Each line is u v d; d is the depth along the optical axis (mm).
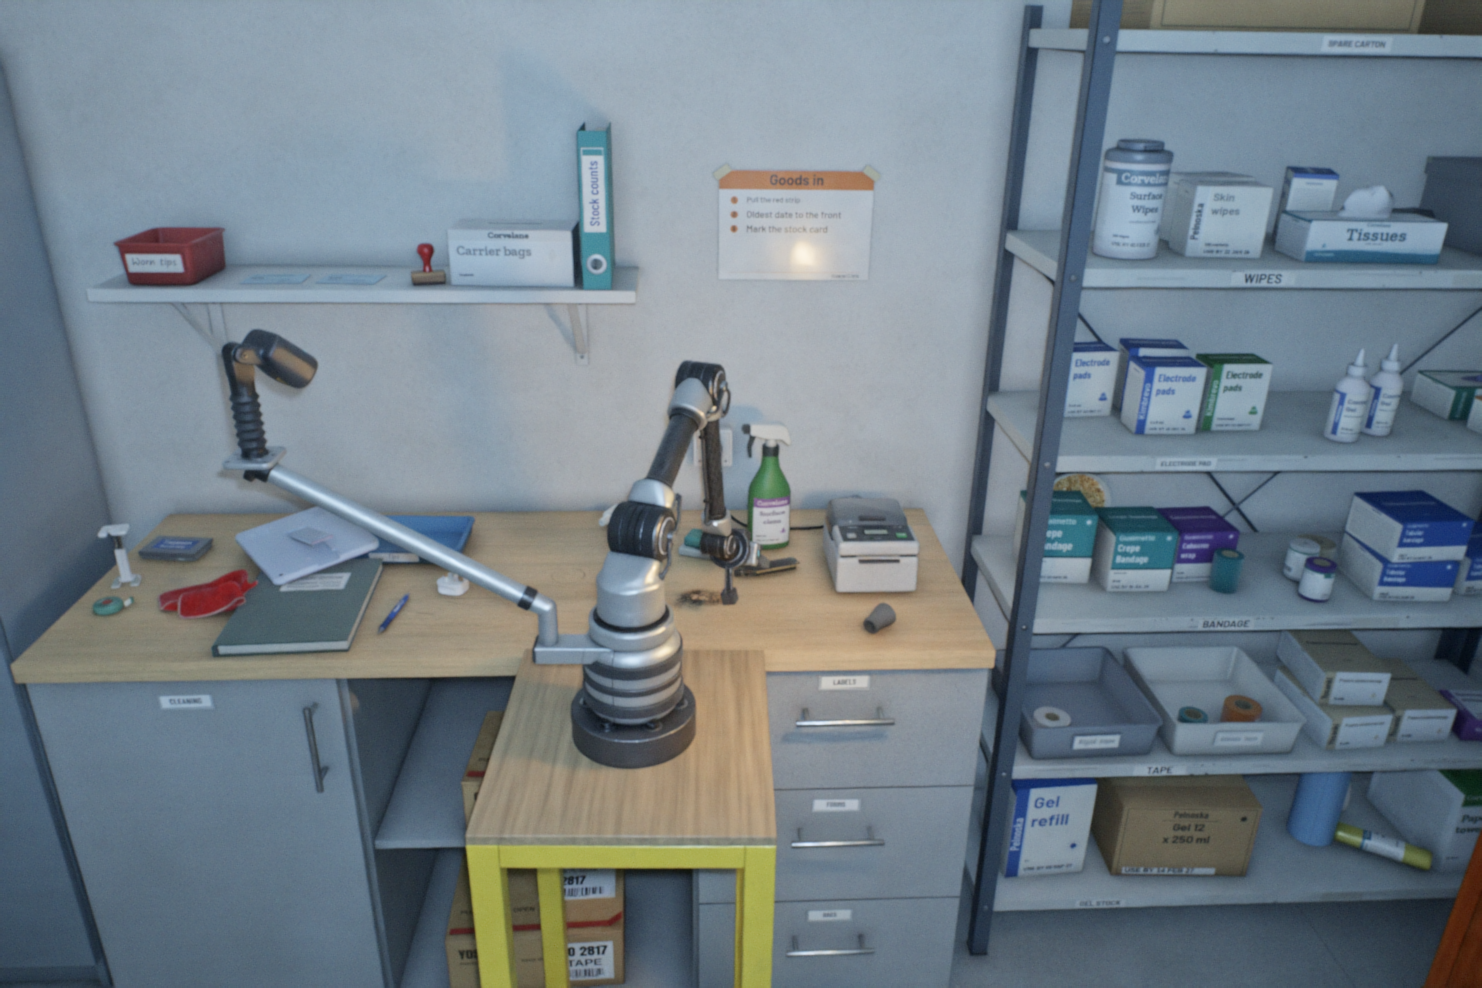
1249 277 1776
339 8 1902
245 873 1928
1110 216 1822
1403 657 2581
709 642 1810
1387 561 2076
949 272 2149
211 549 2100
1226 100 2046
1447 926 2101
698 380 1537
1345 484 2387
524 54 1948
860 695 1847
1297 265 1810
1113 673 2366
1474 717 2242
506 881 1390
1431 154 2107
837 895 2024
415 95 1965
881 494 2336
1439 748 2232
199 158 1989
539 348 2166
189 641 1787
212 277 1959
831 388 2233
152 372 2143
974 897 2313
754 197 2068
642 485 1444
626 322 2154
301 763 1841
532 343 2161
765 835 1332
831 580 2022
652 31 1944
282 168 2003
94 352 2121
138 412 2174
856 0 1942
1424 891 2348
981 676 1845
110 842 1885
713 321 2163
